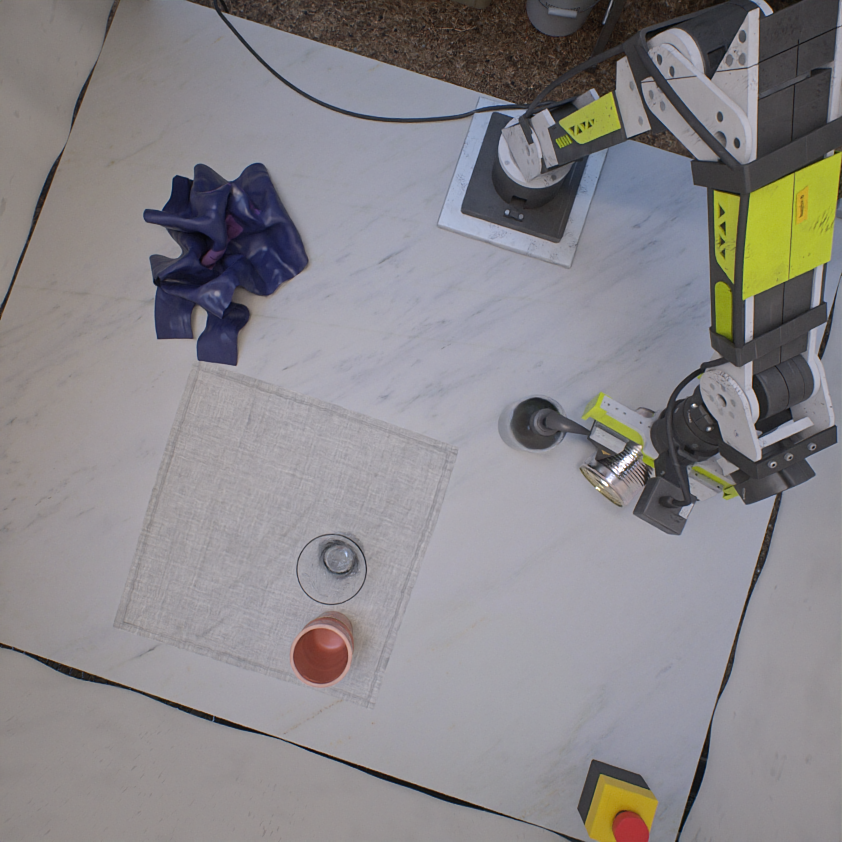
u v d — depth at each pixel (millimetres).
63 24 699
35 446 737
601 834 656
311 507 731
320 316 747
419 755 714
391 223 755
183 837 523
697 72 331
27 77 677
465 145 748
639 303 748
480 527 731
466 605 725
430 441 736
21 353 745
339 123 763
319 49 769
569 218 742
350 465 735
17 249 744
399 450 736
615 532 730
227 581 726
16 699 643
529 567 728
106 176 759
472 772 713
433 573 727
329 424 738
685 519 517
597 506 732
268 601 724
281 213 700
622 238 753
